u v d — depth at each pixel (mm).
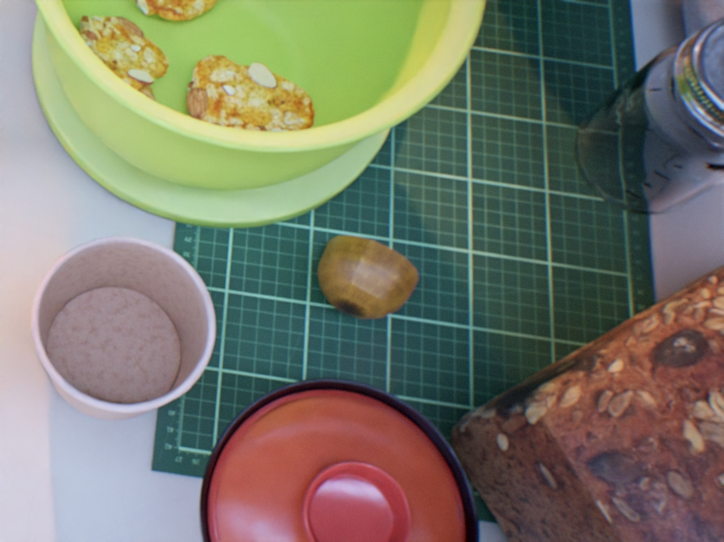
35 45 666
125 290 612
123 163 637
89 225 637
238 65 640
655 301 628
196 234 633
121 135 545
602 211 645
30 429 592
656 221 647
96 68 496
